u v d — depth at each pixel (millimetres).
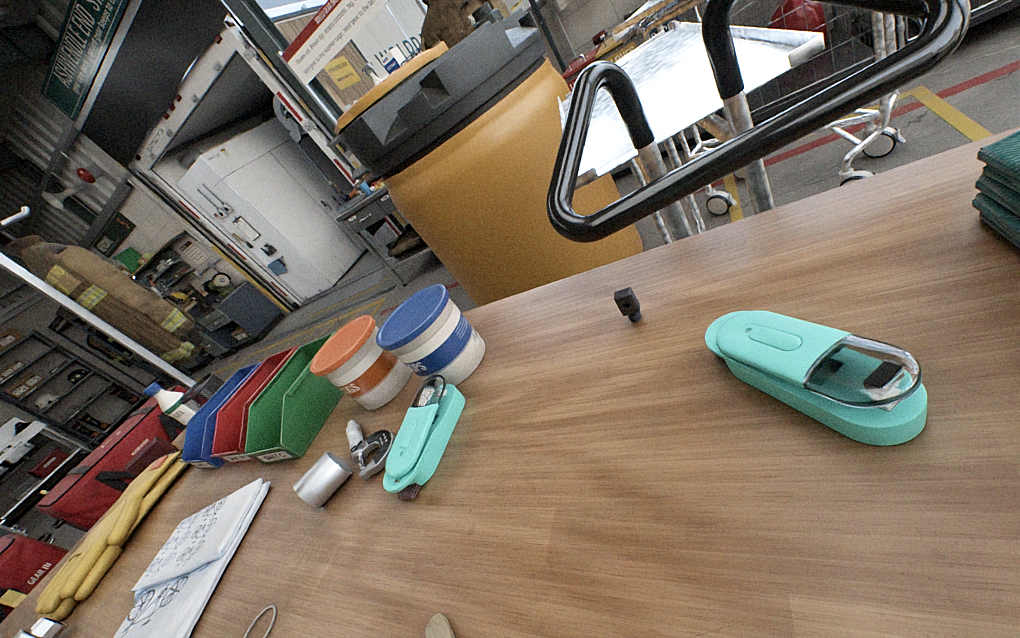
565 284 528
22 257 2030
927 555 182
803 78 2183
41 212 6259
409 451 395
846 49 2152
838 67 2060
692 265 416
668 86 731
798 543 210
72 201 5820
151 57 3816
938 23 319
